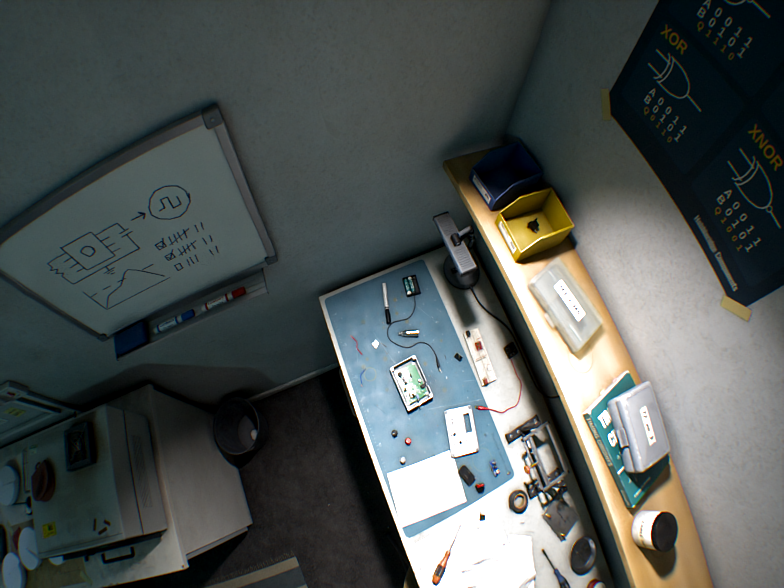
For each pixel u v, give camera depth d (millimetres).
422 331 1080
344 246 979
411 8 463
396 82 584
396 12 461
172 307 808
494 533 848
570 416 585
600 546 813
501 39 570
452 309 1113
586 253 688
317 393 1861
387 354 1049
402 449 942
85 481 710
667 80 365
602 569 783
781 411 288
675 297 476
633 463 484
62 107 323
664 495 505
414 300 1120
